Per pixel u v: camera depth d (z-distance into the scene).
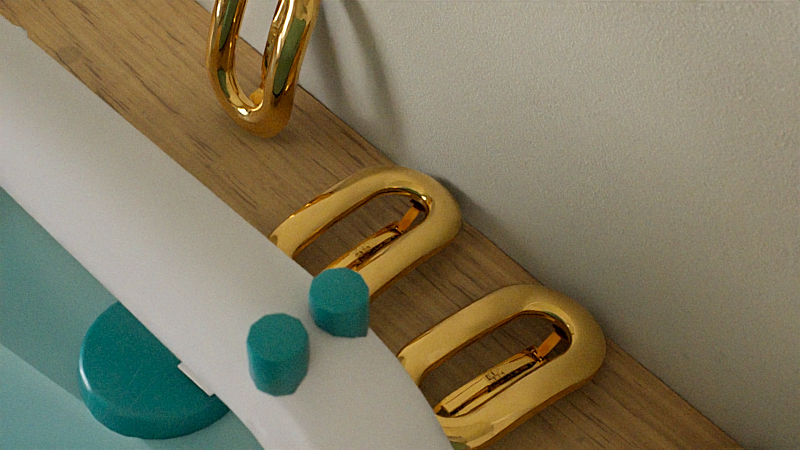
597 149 0.432
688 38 0.379
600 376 0.467
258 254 0.313
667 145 0.407
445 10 0.455
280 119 0.512
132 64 0.556
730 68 0.373
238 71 0.554
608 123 0.422
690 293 0.433
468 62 0.459
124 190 0.322
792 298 0.400
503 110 0.458
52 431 0.369
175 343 0.315
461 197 0.503
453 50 0.462
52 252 0.398
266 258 0.313
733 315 0.423
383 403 0.300
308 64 0.537
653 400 0.462
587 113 0.427
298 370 0.294
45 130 0.332
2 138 0.336
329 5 0.505
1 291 0.389
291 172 0.522
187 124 0.536
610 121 0.421
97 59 0.557
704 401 0.456
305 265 0.495
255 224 0.506
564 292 0.485
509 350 0.473
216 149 0.528
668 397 0.462
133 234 0.318
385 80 0.502
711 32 0.371
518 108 0.452
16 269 0.394
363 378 0.300
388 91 0.505
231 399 0.308
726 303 0.423
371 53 0.500
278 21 0.513
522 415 0.440
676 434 0.454
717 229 0.409
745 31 0.362
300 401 0.298
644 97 0.404
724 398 0.447
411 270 0.478
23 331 0.381
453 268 0.495
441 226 0.485
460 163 0.493
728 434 0.455
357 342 0.303
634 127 0.414
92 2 0.578
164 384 0.363
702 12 0.370
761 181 0.385
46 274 0.393
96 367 0.366
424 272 0.493
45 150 0.331
